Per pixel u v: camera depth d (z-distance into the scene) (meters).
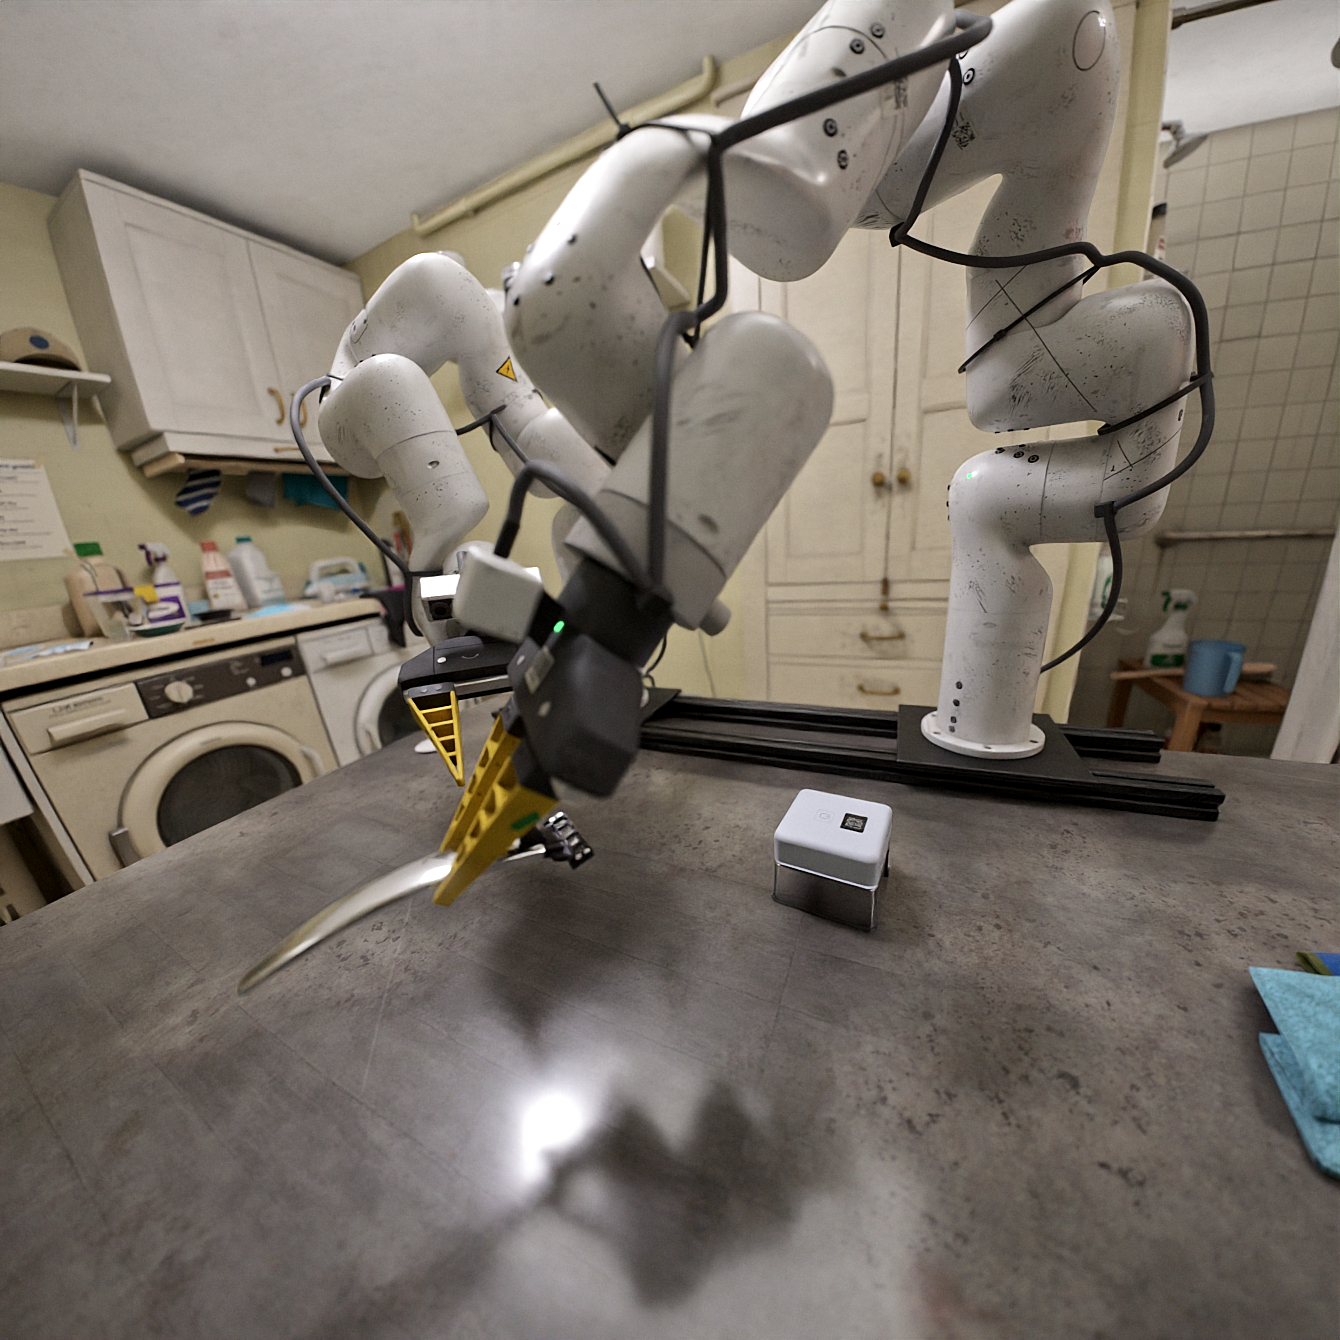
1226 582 1.683
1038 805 0.468
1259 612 1.669
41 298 1.179
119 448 1.359
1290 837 0.386
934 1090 0.240
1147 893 0.348
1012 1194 0.196
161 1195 0.208
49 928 0.390
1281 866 0.357
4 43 0.755
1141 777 0.446
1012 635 0.463
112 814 1.025
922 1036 0.267
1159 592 1.777
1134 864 0.378
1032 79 0.264
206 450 1.354
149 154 1.107
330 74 0.996
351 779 0.646
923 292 1.081
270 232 1.495
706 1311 0.171
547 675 0.207
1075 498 0.395
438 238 1.545
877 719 0.638
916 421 1.173
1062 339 0.352
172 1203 0.205
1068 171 0.304
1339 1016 0.220
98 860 1.004
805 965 0.320
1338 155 1.236
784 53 0.274
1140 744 0.521
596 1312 0.172
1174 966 0.290
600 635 0.202
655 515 0.178
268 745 1.290
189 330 1.287
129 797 1.036
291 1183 0.215
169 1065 0.273
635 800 0.542
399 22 0.906
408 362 0.428
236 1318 0.169
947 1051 0.258
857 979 0.306
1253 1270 0.161
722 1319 0.169
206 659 1.179
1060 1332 0.155
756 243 0.266
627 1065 0.266
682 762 0.622
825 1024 0.280
